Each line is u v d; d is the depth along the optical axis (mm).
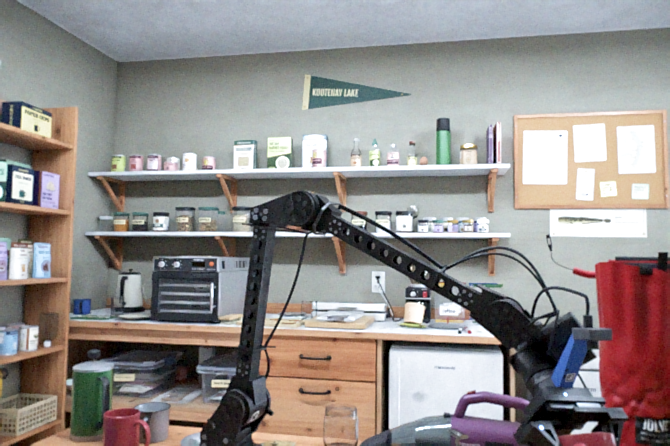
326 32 2912
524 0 2524
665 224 2716
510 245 2854
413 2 2558
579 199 2793
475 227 2802
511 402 1232
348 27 2845
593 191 2782
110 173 3066
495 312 838
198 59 3277
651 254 2720
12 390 2559
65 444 1341
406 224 2793
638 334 1029
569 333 802
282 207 987
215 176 3069
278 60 3176
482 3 2559
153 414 1359
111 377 1414
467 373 2302
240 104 3204
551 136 2839
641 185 2738
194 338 2541
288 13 2690
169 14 2718
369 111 3050
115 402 2610
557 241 2810
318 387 2394
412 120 2999
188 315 2565
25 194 2381
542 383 793
